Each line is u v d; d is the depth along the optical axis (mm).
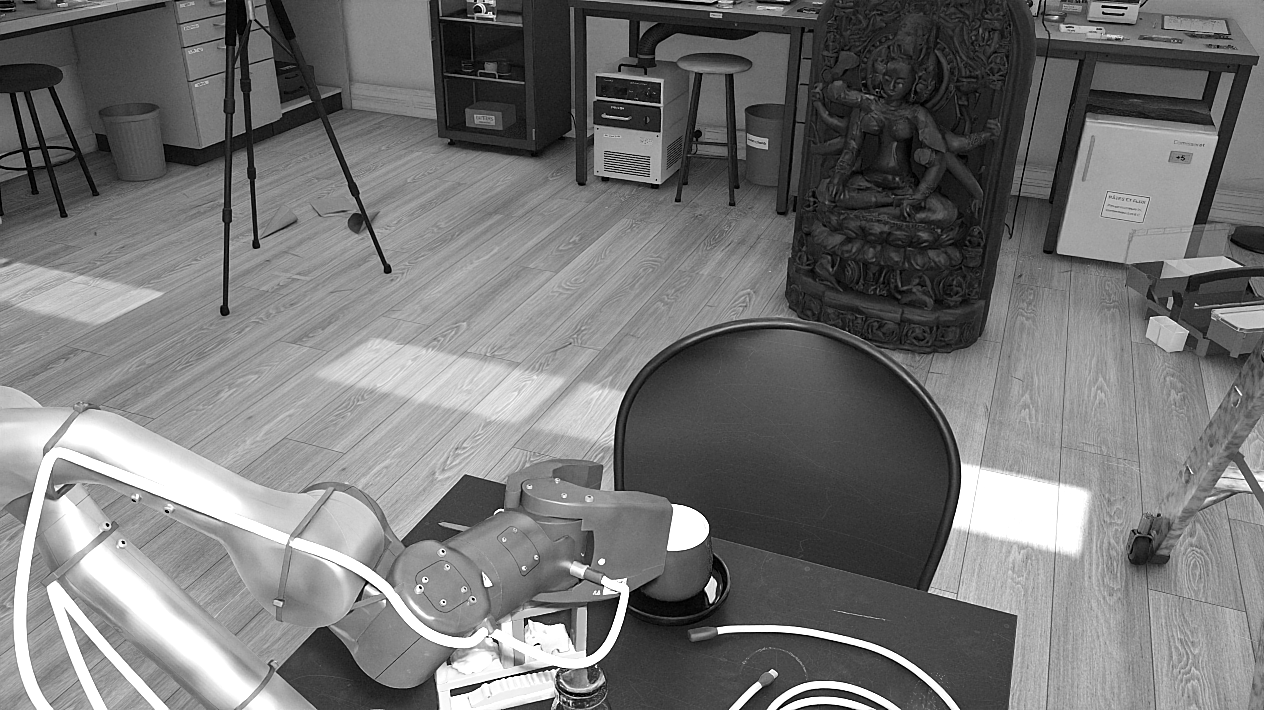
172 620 670
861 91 3065
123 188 4463
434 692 984
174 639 669
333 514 624
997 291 3634
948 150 2992
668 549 1039
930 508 1395
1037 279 3733
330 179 4610
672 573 1046
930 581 1405
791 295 3461
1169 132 3559
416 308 3443
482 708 957
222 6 4619
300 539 590
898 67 2925
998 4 2847
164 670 678
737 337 1455
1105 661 2051
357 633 634
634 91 4372
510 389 2974
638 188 4562
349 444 2706
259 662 706
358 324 3331
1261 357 1859
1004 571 2291
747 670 1015
